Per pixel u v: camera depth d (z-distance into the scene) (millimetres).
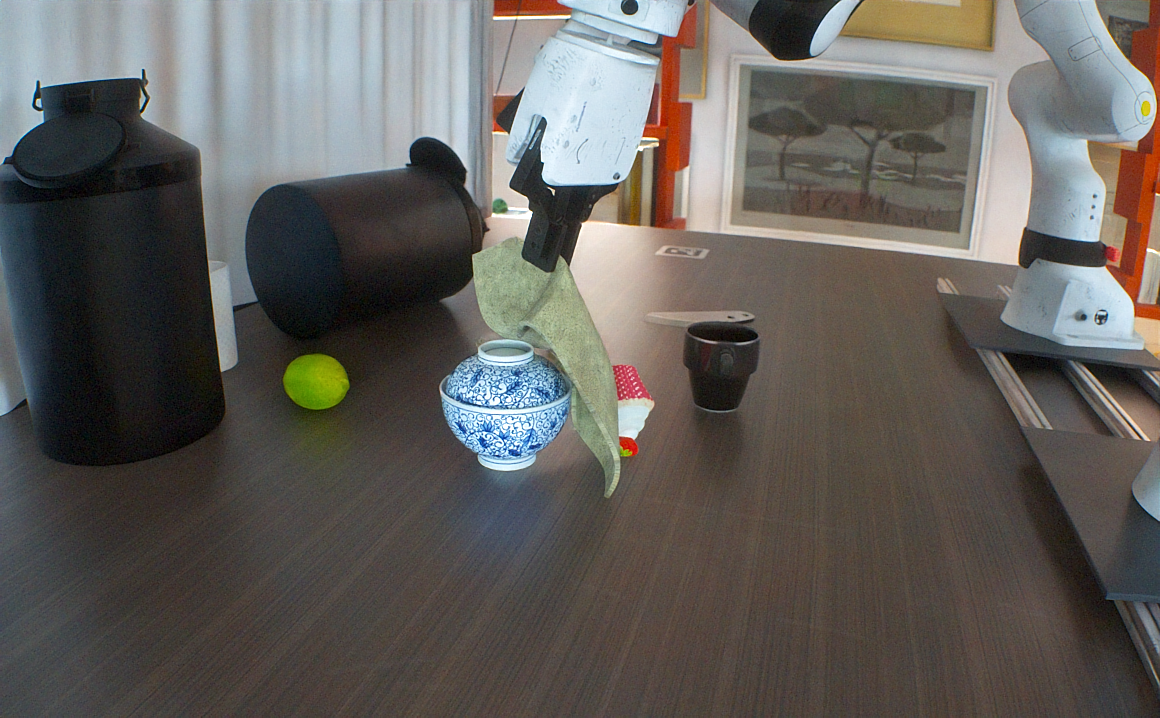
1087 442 671
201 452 673
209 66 978
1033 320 1012
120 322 604
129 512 565
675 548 558
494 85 4157
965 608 482
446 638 456
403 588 501
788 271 1443
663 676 429
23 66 694
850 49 3581
